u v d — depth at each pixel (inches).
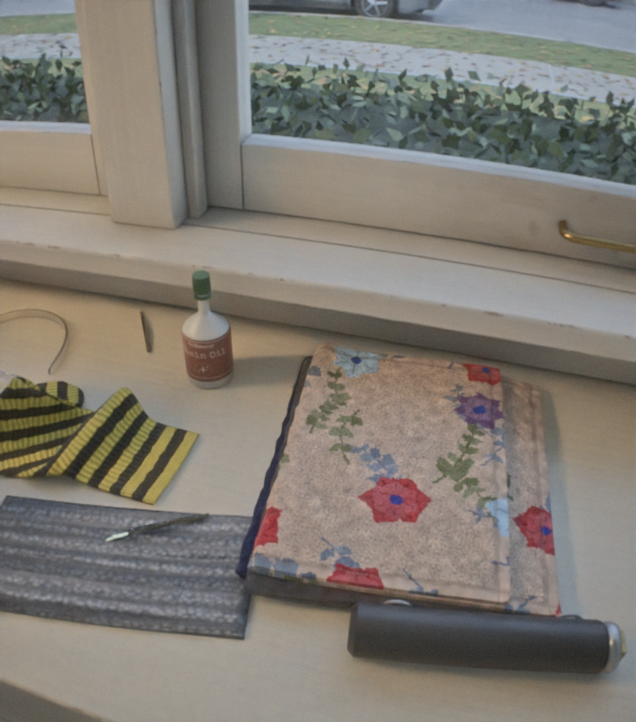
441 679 14.76
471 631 14.36
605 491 19.41
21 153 26.62
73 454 19.20
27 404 20.17
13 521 17.97
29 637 15.28
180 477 19.75
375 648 14.43
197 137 23.47
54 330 25.66
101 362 24.08
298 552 16.56
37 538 17.61
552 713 13.96
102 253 23.11
